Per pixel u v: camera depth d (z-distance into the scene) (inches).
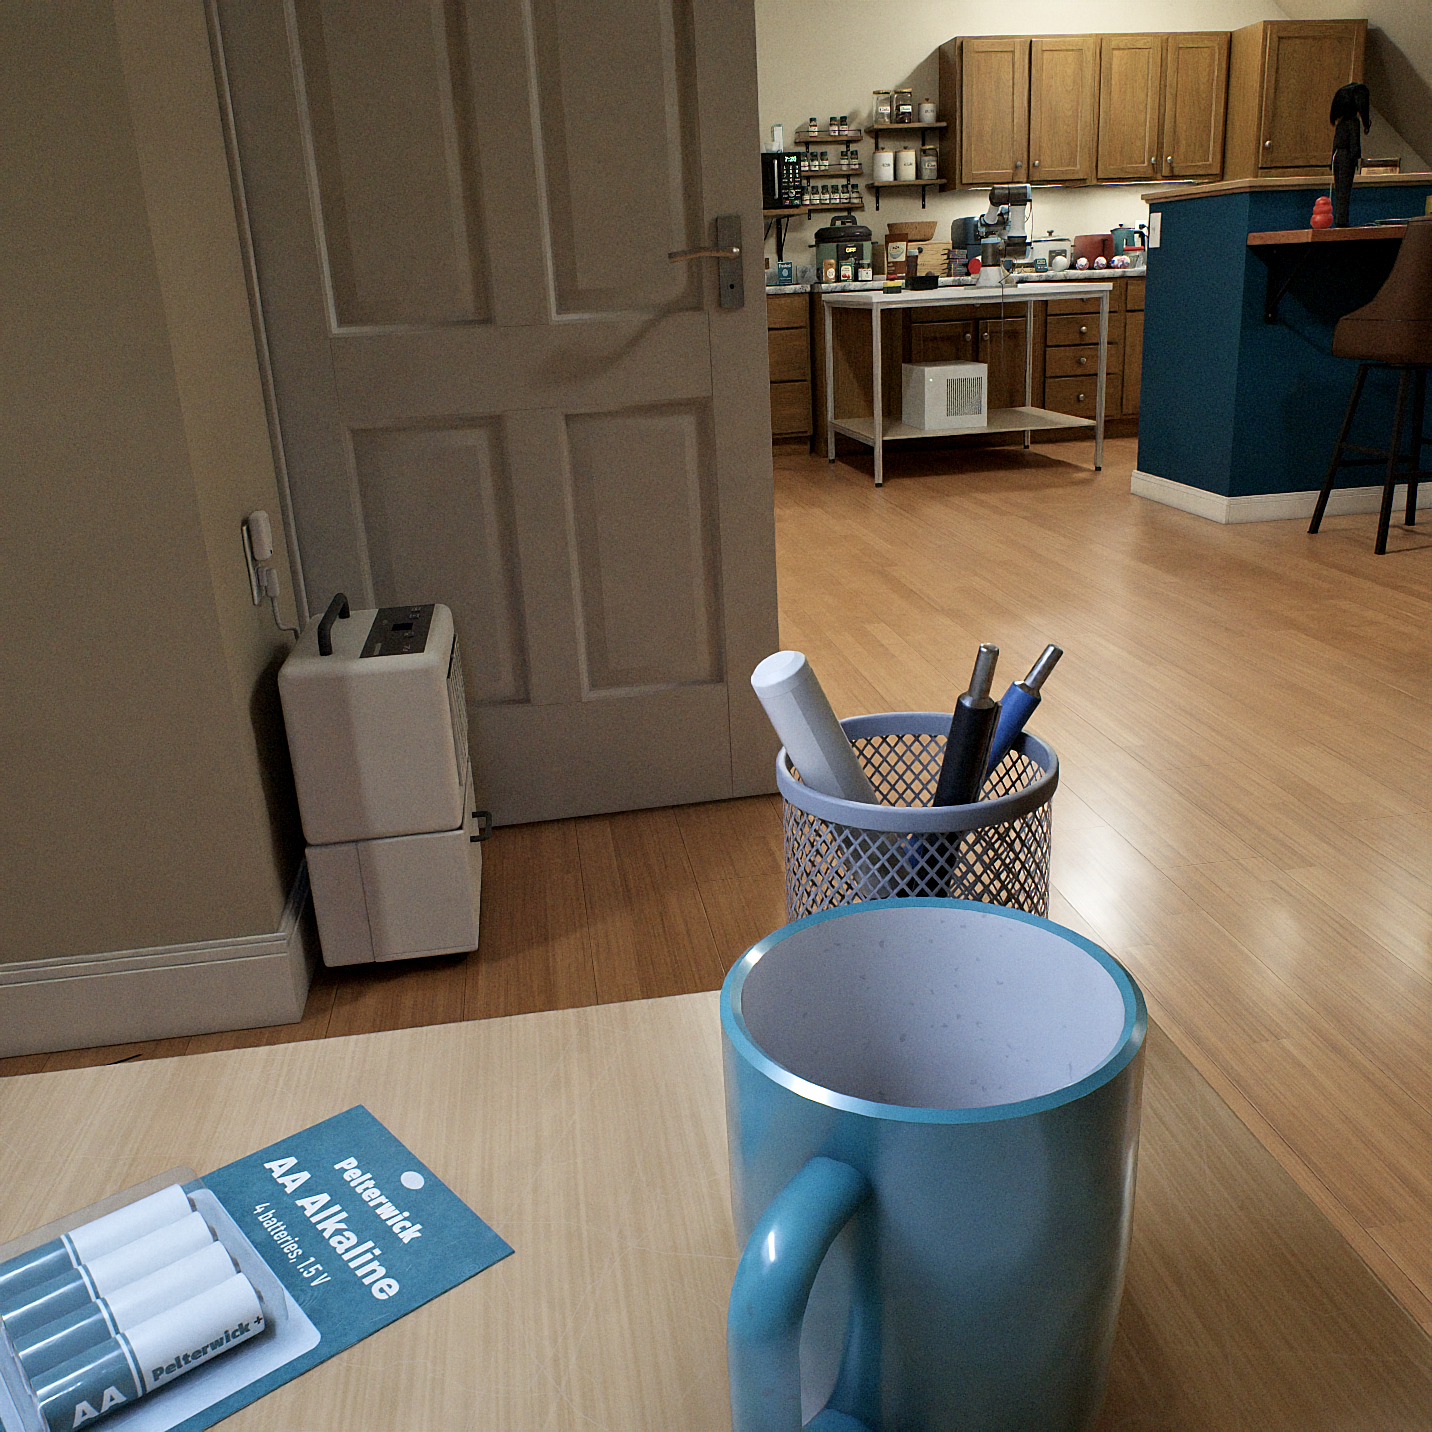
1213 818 93.36
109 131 58.49
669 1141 14.65
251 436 78.28
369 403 86.73
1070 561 174.46
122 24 58.24
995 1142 8.74
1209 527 191.47
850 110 280.54
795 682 13.85
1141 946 76.63
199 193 70.46
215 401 69.81
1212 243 189.36
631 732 97.49
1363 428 192.22
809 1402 10.11
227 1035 72.29
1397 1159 57.54
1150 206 206.44
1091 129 277.95
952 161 278.07
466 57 81.51
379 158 82.40
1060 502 216.85
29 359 60.91
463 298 86.00
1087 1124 8.99
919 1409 9.57
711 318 89.26
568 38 82.32
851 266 268.82
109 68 57.70
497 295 86.18
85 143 58.48
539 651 94.23
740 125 85.75
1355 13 271.00
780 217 280.62
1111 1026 10.41
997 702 13.32
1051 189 292.40
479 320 86.81
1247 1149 13.99
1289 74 268.47
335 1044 16.88
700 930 81.30
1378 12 265.48
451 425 88.63
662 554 93.89
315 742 72.07
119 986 70.79
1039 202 292.90
